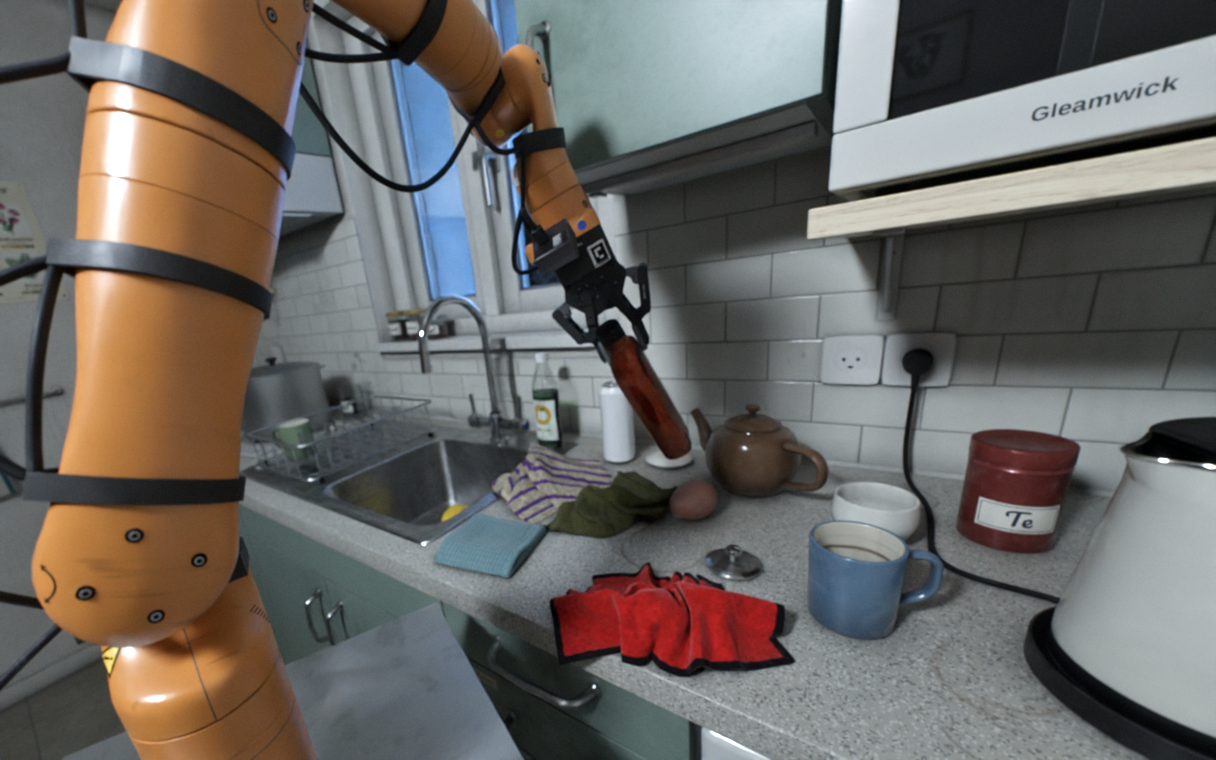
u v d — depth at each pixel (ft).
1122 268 1.876
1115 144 1.178
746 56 1.607
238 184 0.789
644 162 2.139
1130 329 1.911
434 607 2.080
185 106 0.724
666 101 1.801
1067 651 1.243
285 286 6.095
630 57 1.831
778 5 1.515
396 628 1.978
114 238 0.724
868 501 2.095
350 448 4.129
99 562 0.749
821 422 2.718
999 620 1.507
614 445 3.094
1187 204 1.737
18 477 0.709
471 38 1.345
